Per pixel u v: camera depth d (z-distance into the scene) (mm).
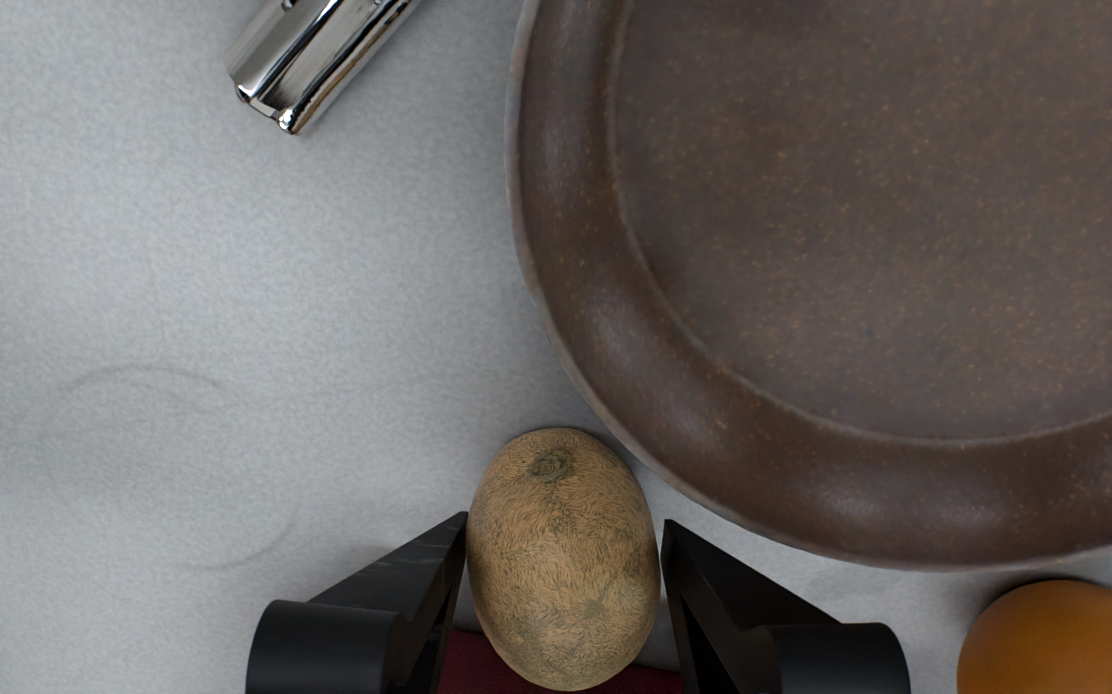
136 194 203
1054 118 185
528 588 195
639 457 201
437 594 193
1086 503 217
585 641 199
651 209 197
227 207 204
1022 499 220
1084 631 223
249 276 213
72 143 197
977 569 215
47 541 256
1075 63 179
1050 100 183
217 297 215
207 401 230
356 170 199
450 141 196
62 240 209
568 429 218
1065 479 220
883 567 216
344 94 191
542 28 161
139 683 285
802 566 254
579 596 196
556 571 194
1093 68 179
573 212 188
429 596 184
